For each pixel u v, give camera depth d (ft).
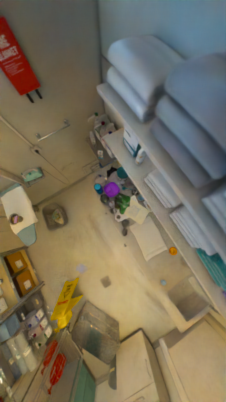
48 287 5.837
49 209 6.326
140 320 5.541
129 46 1.042
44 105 2.543
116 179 3.967
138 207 3.759
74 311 5.606
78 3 1.456
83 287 5.866
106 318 5.334
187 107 0.812
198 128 0.855
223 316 1.880
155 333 5.403
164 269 3.364
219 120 0.680
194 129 0.873
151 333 5.404
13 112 2.304
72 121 3.332
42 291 5.788
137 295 5.803
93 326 4.532
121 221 3.663
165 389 3.440
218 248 1.124
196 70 0.669
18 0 1.189
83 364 4.916
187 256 2.112
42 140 3.325
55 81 2.249
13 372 3.222
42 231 6.465
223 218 1.048
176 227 2.227
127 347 4.712
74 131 3.694
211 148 0.842
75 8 1.487
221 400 2.713
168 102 0.937
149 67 0.963
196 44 0.968
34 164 3.953
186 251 2.131
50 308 5.614
